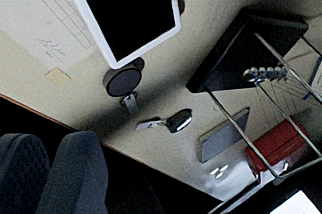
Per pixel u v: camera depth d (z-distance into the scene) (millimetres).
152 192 854
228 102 658
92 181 140
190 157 791
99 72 381
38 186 159
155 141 611
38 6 276
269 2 462
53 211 117
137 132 545
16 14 270
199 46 451
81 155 136
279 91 775
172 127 566
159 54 416
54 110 389
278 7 485
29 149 151
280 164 1021
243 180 1403
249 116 796
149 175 2406
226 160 995
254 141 1003
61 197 121
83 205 127
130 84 405
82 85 382
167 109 540
